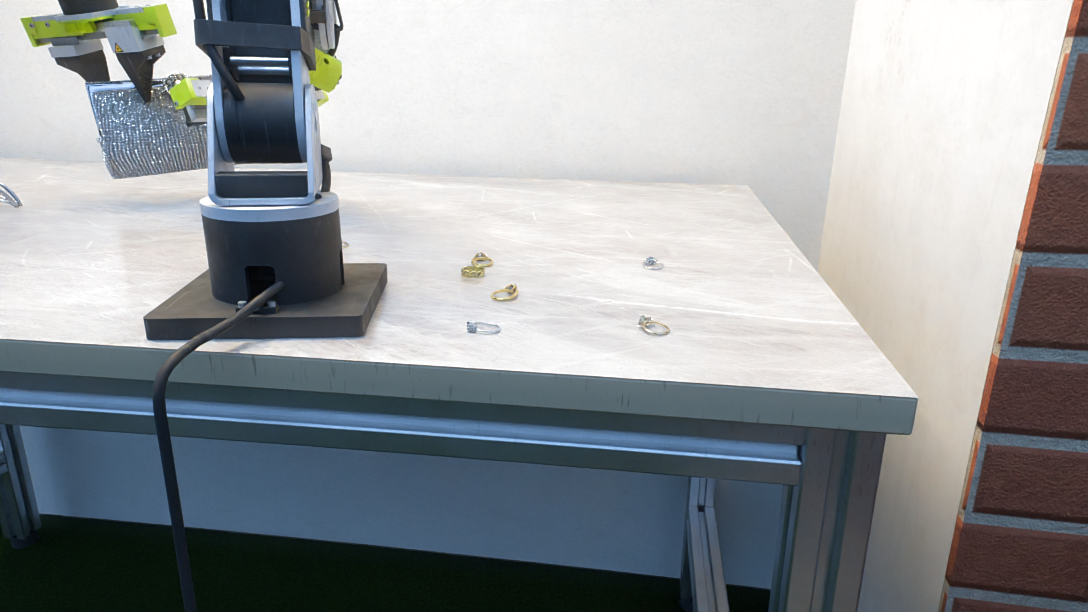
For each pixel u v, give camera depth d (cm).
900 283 83.3
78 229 81.5
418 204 99.2
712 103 119.2
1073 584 64.3
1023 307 57.9
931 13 79.6
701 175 122.9
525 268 68.9
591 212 95.6
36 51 133.7
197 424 51.4
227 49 52.9
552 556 150.6
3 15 132.6
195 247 74.7
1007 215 59.4
